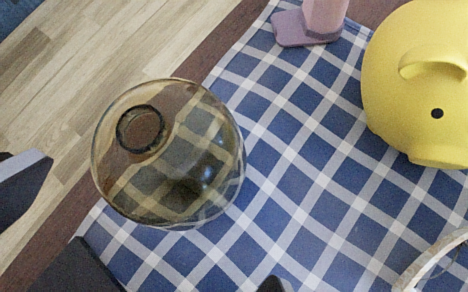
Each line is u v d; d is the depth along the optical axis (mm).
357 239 217
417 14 165
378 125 195
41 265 238
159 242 234
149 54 1242
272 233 226
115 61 1253
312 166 241
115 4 1387
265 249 222
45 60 1316
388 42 176
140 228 239
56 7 1445
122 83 1205
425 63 144
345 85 264
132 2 1375
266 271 217
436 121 156
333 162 241
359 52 274
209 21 1268
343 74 268
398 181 228
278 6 305
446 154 164
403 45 165
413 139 173
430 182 224
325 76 270
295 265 216
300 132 253
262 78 277
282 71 277
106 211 247
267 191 239
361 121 250
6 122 1216
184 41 1244
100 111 1170
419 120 162
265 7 309
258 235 227
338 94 262
